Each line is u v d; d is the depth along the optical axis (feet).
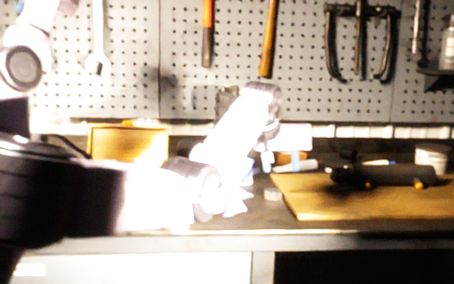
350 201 3.815
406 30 5.490
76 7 3.872
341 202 3.783
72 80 5.259
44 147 1.494
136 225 1.985
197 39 5.294
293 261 6.173
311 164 4.792
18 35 3.147
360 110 5.634
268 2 5.283
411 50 5.543
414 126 5.949
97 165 1.652
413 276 6.381
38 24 3.237
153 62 5.300
